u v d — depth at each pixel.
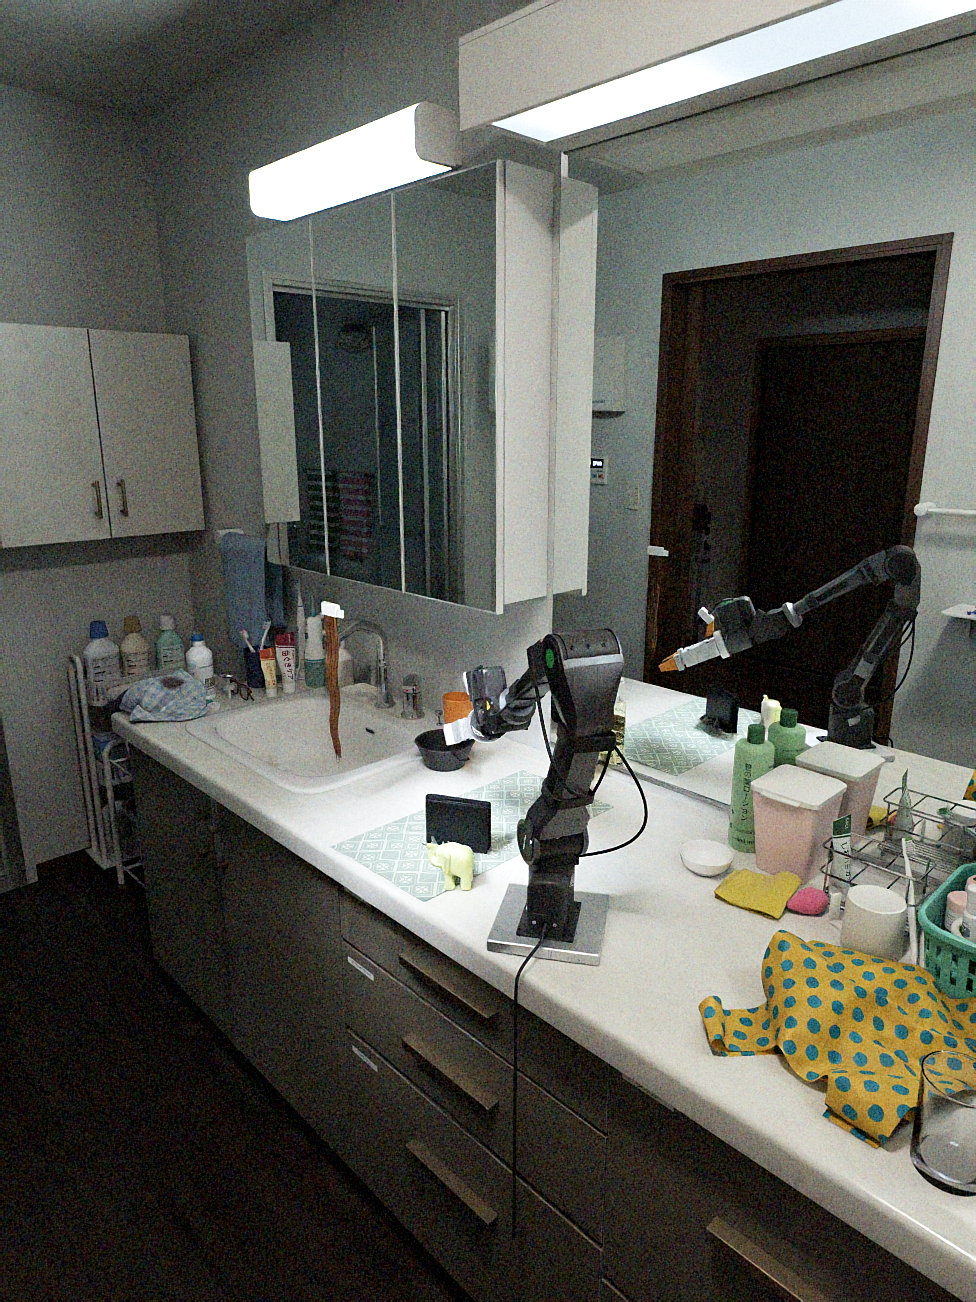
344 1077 1.570
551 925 1.124
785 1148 0.837
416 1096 1.394
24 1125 1.812
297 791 1.613
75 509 2.455
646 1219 1.046
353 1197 1.644
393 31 1.756
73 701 2.656
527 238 1.512
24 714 2.650
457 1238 1.381
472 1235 1.346
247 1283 1.480
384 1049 1.443
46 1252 1.536
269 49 2.073
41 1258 1.525
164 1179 1.683
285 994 1.692
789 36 1.056
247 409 2.456
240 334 2.410
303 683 2.287
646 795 1.605
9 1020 2.129
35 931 2.499
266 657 2.160
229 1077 1.944
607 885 1.295
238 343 2.426
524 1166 1.211
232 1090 1.906
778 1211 0.896
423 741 1.761
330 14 1.888
